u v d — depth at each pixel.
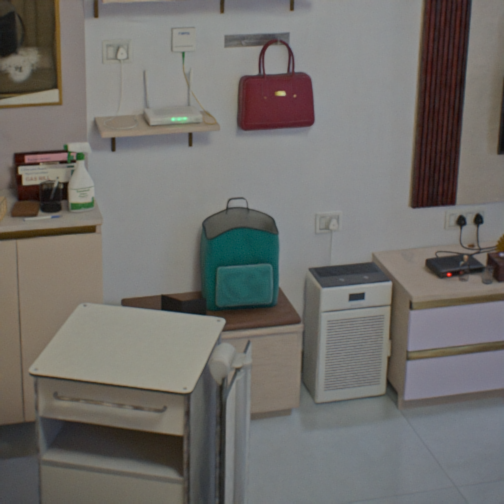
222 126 4.408
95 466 3.092
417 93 4.570
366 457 4.227
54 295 4.031
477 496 4.009
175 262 4.531
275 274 4.364
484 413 4.533
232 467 3.138
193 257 4.544
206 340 3.210
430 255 4.703
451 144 4.656
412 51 4.515
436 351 4.445
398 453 4.256
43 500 3.162
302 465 4.172
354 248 4.716
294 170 4.541
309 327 4.579
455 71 4.557
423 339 4.414
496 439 4.356
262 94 4.294
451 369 4.489
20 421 4.146
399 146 4.627
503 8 4.533
